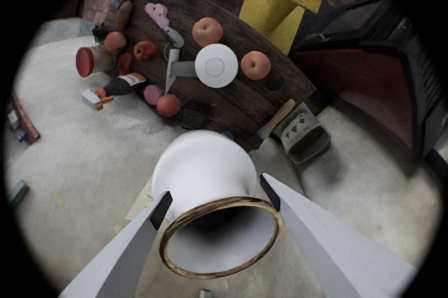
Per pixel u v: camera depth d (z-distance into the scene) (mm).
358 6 207
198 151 135
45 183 114
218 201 70
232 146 150
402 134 235
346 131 746
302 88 353
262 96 393
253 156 707
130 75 337
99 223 171
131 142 328
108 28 252
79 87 276
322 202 683
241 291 234
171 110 391
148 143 365
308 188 835
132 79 330
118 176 254
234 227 139
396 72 131
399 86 146
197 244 114
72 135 209
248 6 633
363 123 630
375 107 343
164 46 318
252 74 295
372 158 502
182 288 183
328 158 803
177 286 181
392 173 360
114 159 268
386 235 263
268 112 424
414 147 179
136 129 363
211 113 455
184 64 298
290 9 347
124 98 398
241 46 307
